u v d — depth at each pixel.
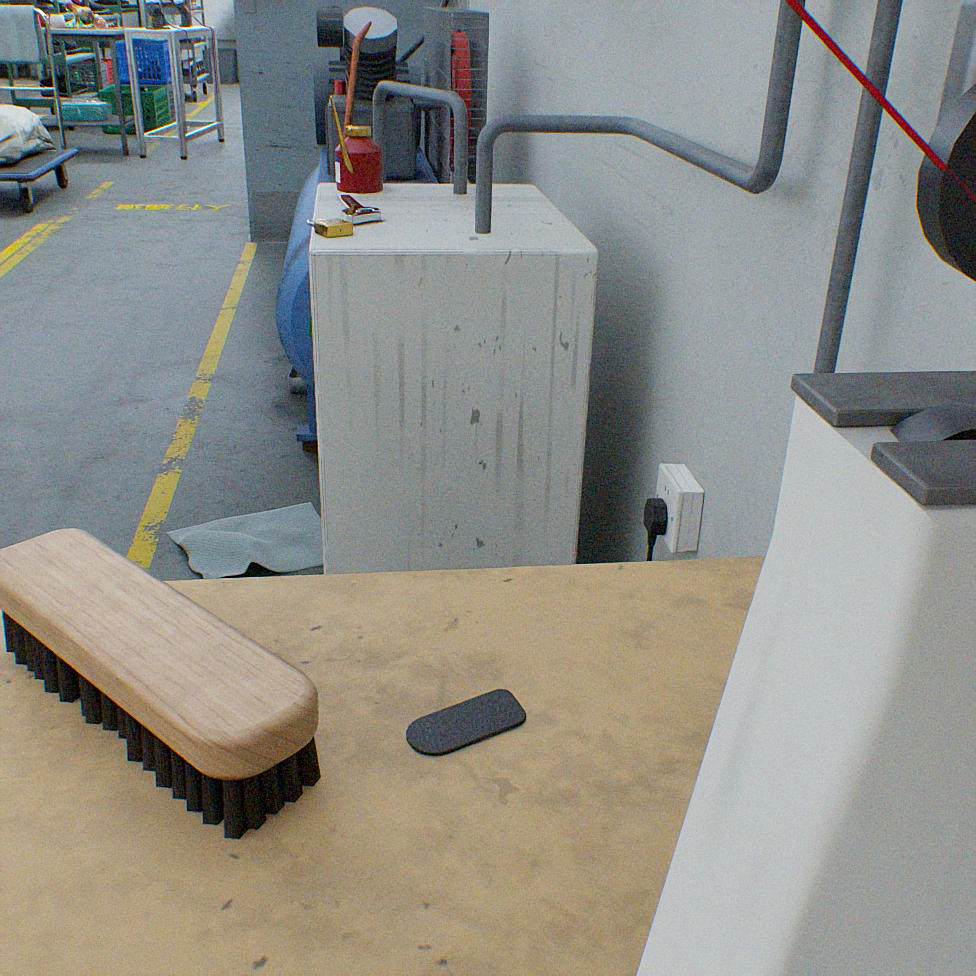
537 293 1.329
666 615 0.460
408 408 1.376
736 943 0.155
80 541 0.420
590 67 1.762
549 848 0.332
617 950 0.297
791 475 0.148
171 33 6.316
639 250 1.497
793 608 0.147
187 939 0.296
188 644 0.356
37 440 2.506
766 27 1.023
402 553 1.471
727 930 0.158
